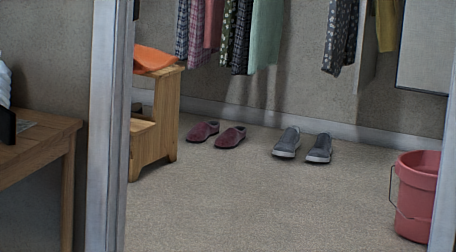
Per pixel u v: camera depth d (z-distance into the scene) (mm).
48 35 3166
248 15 5220
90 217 3258
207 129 5462
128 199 4634
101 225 3259
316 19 5522
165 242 4238
